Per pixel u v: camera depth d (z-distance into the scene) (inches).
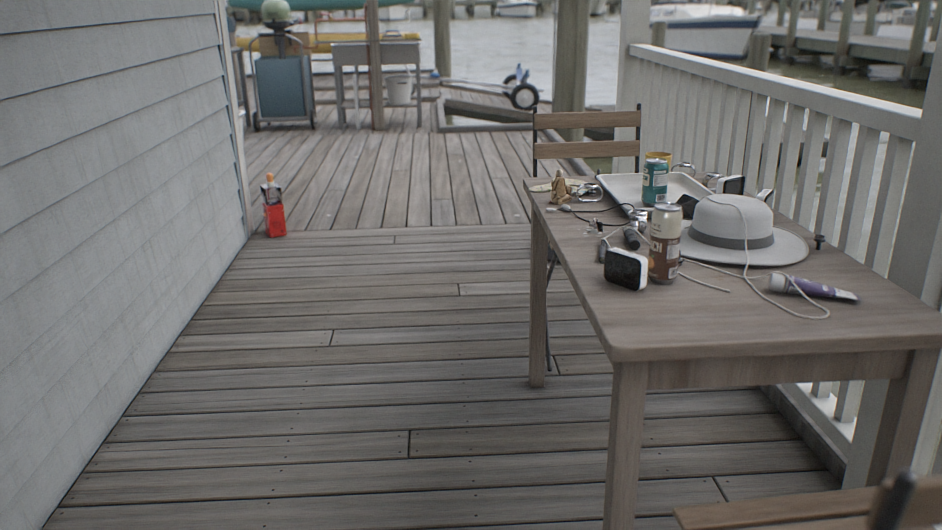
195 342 110.19
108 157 90.45
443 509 73.44
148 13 104.84
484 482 77.41
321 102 345.72
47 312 74.86
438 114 297.56
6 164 69.11
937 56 56.11
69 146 81.28
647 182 73.56
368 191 192.56
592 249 63.06
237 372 101.12
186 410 92.00
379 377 99.07
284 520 72.31
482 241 152.64
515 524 71.67
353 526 71.32
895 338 46.58
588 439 84.42
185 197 118.18
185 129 120.46
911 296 52.24
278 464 81.37
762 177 90.72
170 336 109.31
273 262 142.69
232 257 144.22
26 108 72.68
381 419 89.29
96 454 83.39
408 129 279.03
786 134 84.12
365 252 147.07
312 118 277.68
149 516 73.18
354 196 187.98
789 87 81.27
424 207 177.01
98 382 85.47
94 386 84.45
